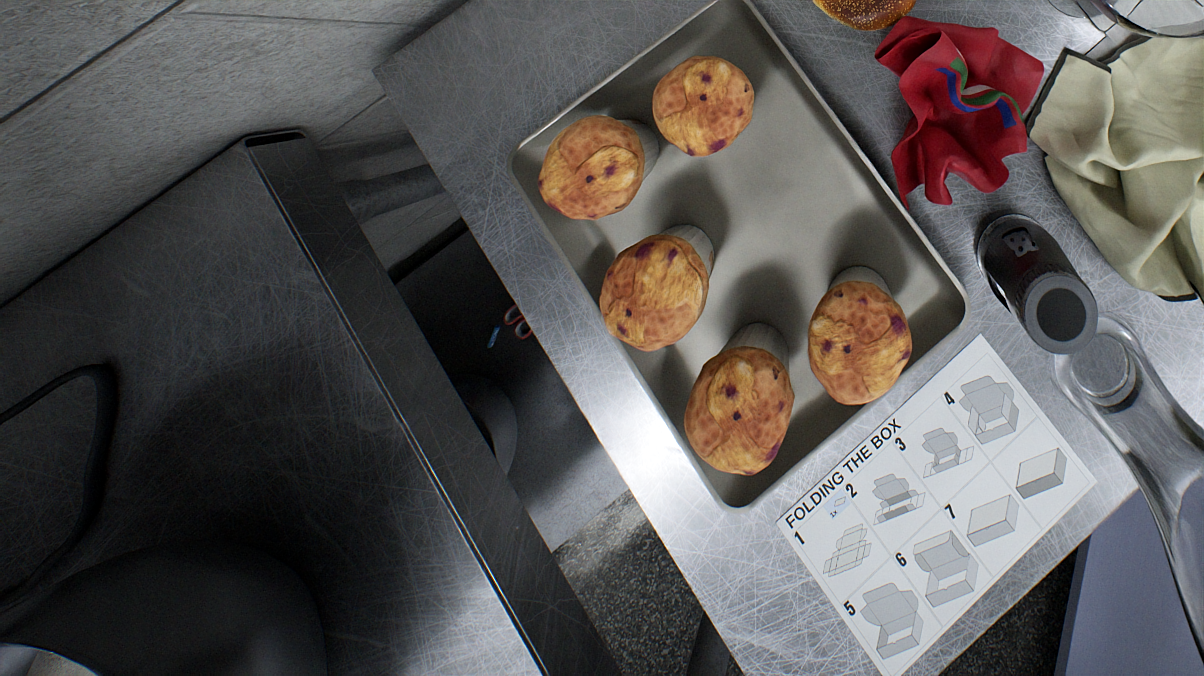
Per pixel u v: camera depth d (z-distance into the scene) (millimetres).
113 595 247
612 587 1088
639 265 285
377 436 325
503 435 826
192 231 344
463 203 355
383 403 328
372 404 328
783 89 364
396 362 347
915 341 328
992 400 335
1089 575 932
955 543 323
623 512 1108
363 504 320
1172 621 921
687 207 352
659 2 376
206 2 256
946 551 322
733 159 357
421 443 329
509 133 362
